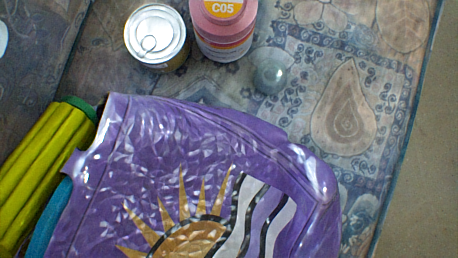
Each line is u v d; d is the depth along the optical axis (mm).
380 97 727
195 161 554
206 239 576
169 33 659
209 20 590
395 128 735
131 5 733
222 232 590
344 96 723
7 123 598
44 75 644
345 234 710
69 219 468
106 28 729
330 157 713
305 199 621
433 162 1183
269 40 732
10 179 563
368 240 734
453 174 1180
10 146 615
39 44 613
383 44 737
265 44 731
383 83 729
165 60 652
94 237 486
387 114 728
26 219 557
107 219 494
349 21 741
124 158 497
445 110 1197
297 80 725
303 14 741
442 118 1195
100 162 480
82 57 725
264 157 629
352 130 718
